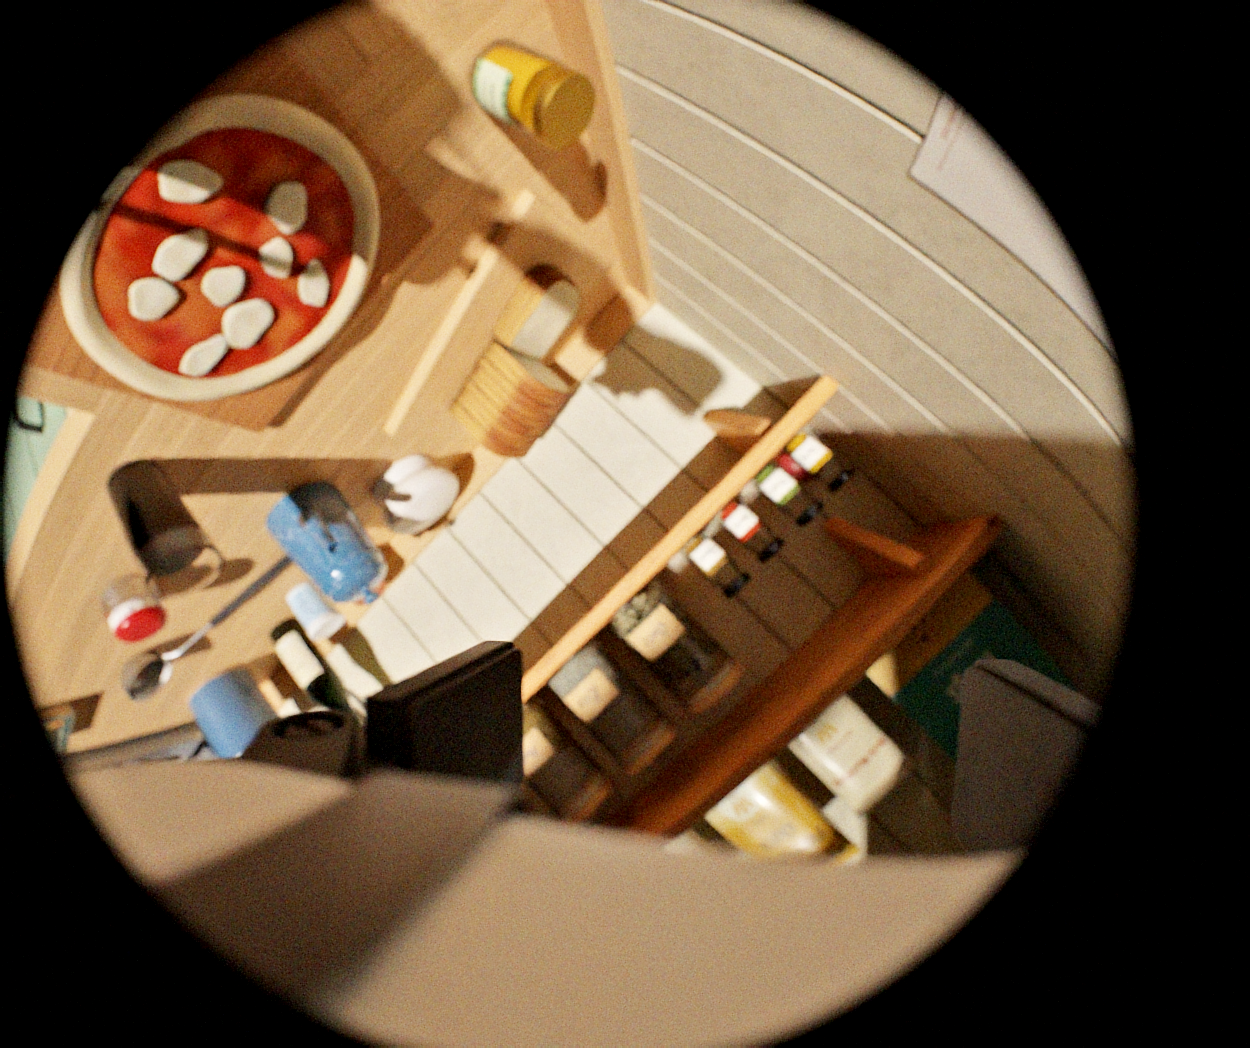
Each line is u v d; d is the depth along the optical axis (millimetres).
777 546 653
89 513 423
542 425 709
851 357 535
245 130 286
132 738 761
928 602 537
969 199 264
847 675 552
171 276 320
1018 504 478
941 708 599
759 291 577
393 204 425
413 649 929
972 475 514
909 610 542
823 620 762
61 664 508
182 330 360
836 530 728
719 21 289
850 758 598
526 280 621
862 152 304
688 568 820
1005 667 68
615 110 459
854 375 560
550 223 584
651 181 552
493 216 539
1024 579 581
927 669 607
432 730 68
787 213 423
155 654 624
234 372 425
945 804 700
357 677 954
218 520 570
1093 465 338
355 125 357
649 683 819
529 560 888
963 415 449
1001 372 363
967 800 69
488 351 669
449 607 918
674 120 427
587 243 666
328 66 305
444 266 545
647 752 657
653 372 862
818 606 766
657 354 863
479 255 570
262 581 696
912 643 615
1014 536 530
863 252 388
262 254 362
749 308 631
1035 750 52
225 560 631
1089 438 323
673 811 611
